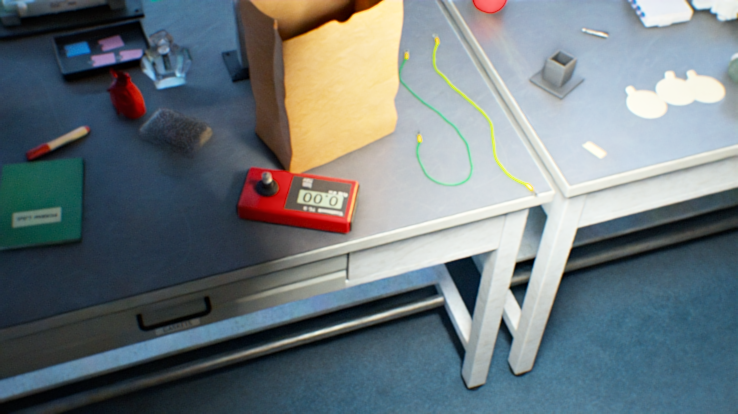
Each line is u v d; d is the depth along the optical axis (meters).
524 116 1.997
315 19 1.821
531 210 2.690
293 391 2.492
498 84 2.082
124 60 2.029
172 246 1.732
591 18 2.218
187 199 1.809
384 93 1.837
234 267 1.705
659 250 2.850
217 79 2.037
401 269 1.947
